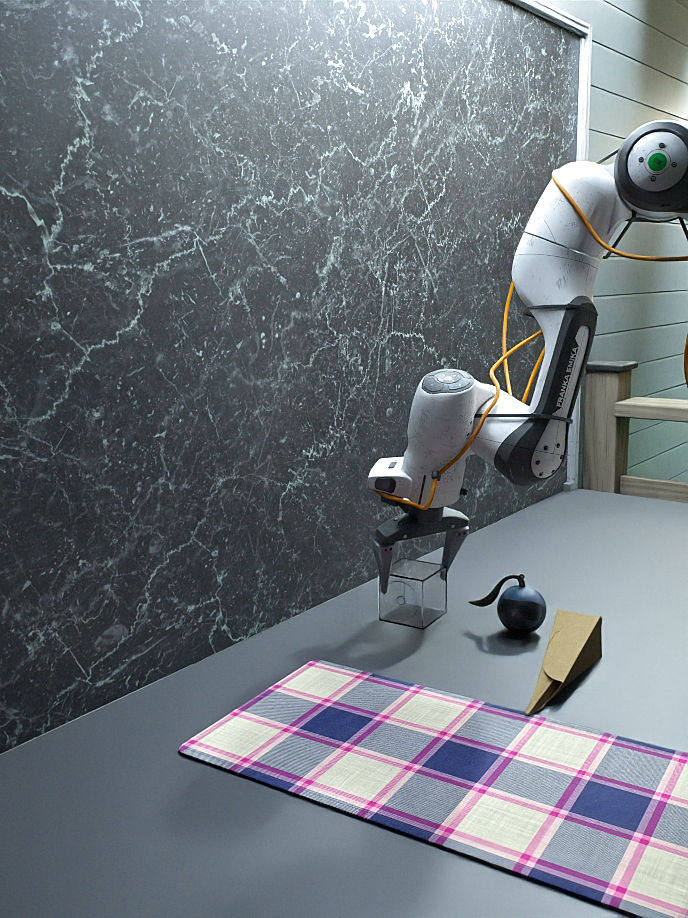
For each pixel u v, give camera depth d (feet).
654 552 5.325
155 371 3.564
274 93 3.934
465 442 3.926
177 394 3.669
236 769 3.032
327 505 4.550
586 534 5.722
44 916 2.361
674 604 4.485
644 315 8.500
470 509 5.754
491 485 5.950
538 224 3.792
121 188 3.342
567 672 3.522
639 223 8.160
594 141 7.246
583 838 2.623
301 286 4.213
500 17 5.404
